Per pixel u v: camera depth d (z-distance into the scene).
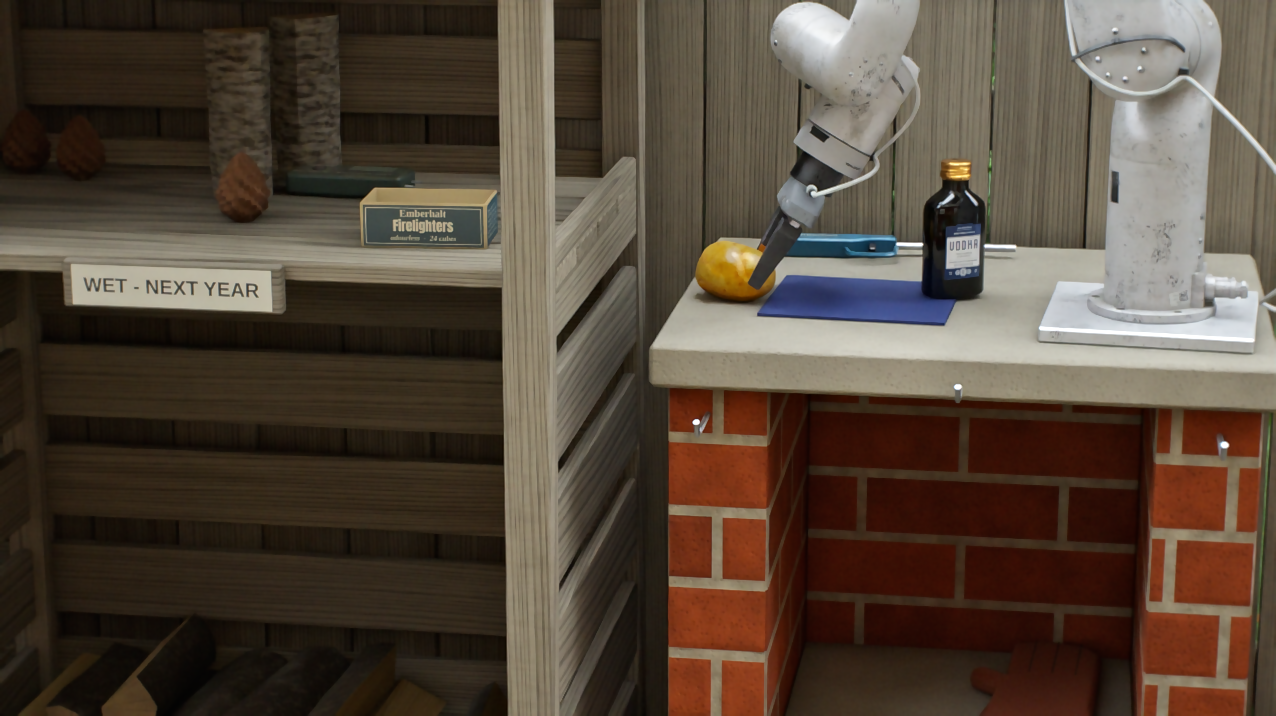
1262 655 3.124
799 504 2.981
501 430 3.151
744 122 3.063
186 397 3.204
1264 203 2.993
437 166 3.082
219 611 3.268
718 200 3.091
